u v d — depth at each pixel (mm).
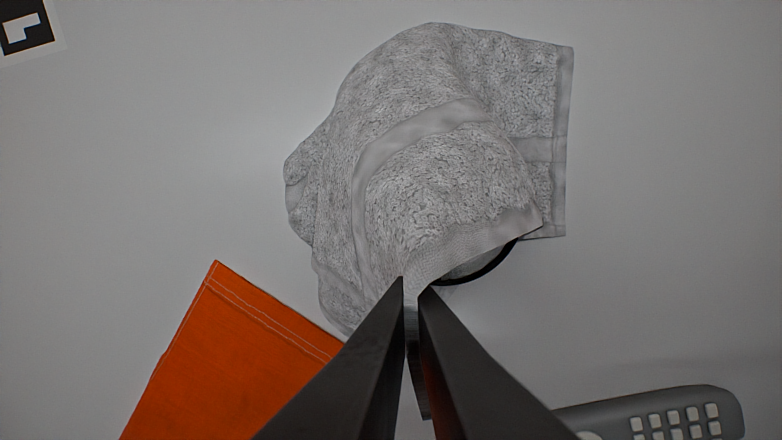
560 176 231
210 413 275
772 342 238
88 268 272
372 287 149
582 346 249
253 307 260
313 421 53
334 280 185
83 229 268
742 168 225
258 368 267
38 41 250
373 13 230
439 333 73
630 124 227
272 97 243
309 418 54
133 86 249
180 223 261
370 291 154
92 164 260
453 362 64
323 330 260
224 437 277
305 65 238
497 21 225
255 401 271
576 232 238
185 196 257
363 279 156
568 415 244
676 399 234
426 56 179
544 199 232
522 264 244
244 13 236
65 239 270
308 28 234
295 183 230
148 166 257
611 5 218
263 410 271
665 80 221
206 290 264
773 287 233
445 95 157
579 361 250
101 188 262
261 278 261
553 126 225
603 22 220
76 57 250
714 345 241
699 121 223
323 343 260
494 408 54
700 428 230
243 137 248
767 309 235
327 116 240
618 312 244
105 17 244
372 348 70
